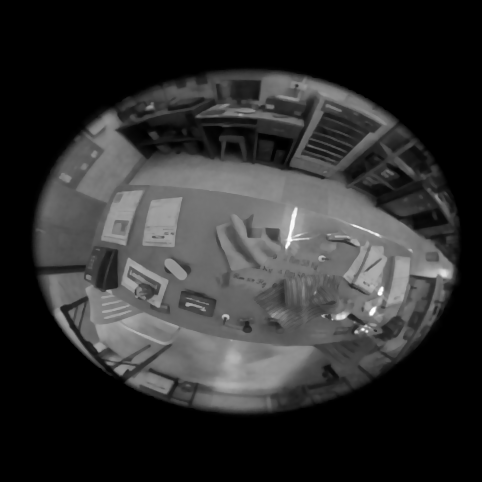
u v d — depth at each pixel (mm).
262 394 838
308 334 324
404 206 972
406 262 335
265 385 904
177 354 1004
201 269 354
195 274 351
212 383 900
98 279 253
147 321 1073
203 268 354
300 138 852
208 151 1237
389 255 366
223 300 342
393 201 1024
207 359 1009
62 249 452
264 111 625
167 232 359
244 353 1040
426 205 671
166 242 355
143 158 1316
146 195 386
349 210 1296
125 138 793
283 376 949
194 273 352
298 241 368
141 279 338
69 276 1084
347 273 350
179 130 1044
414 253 1235
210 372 958
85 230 688
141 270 342
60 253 432
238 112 614
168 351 1006
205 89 441
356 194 1336
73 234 558
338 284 340
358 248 368
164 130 1068
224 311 337
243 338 322
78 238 619
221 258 359
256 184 1314
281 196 1297
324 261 361
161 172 1342
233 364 1002
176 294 341
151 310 329
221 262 357
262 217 377
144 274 340
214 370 970
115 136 643
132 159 1146
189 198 383
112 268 317
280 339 322
